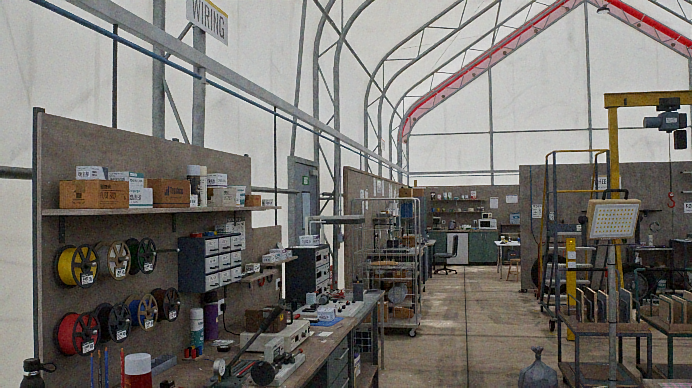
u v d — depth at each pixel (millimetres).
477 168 15824
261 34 5247
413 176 15799
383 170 13334
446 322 7813
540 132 15512
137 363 1646
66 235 2030
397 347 6487
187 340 2921
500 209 15292
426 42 11682
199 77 3243
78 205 1923
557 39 15473
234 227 3558
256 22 5120
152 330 2591
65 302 2015
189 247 2829
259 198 3537
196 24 3140
